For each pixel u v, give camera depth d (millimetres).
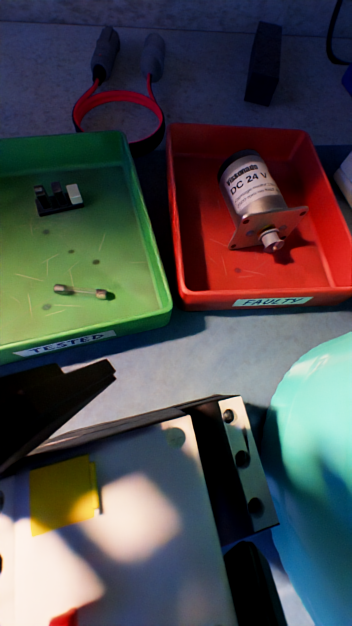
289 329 164
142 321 130
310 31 358
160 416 81
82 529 51
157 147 221
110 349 147
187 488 55
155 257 142
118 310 153
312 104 273
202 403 100
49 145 173
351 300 178
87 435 80
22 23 275
